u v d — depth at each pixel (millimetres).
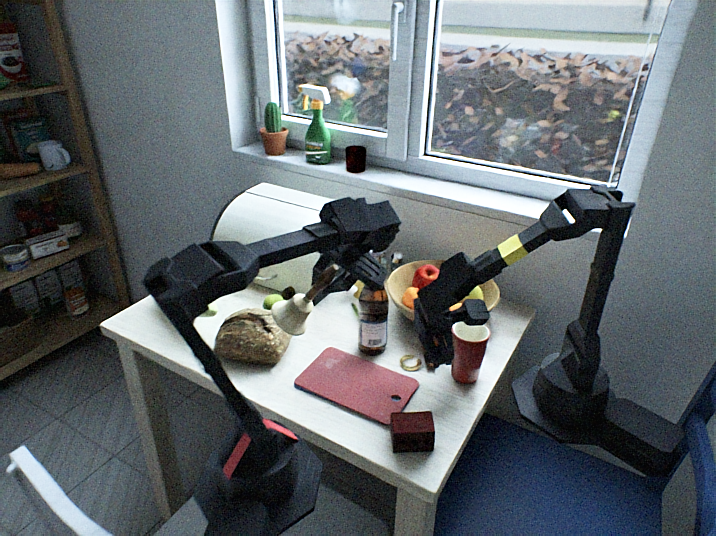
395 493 1738
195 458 1856
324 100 1530
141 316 1324
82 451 1885
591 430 999
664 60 1128
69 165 2126
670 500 1416
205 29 1596
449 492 1218
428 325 1007
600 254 903
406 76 1419
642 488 1239
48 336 2263
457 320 1021
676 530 1445
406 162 1552
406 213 1482
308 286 1360
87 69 1972
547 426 1005
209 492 874
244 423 781
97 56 1911
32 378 2214
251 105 1766
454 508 1183
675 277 1177
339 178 1557
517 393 1081
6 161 2054
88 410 2055
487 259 910
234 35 1624
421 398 1079
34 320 2364
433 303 935
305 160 1653
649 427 949
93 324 2338
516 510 1182
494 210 1337
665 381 1287
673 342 1239
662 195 1123
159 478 1541
